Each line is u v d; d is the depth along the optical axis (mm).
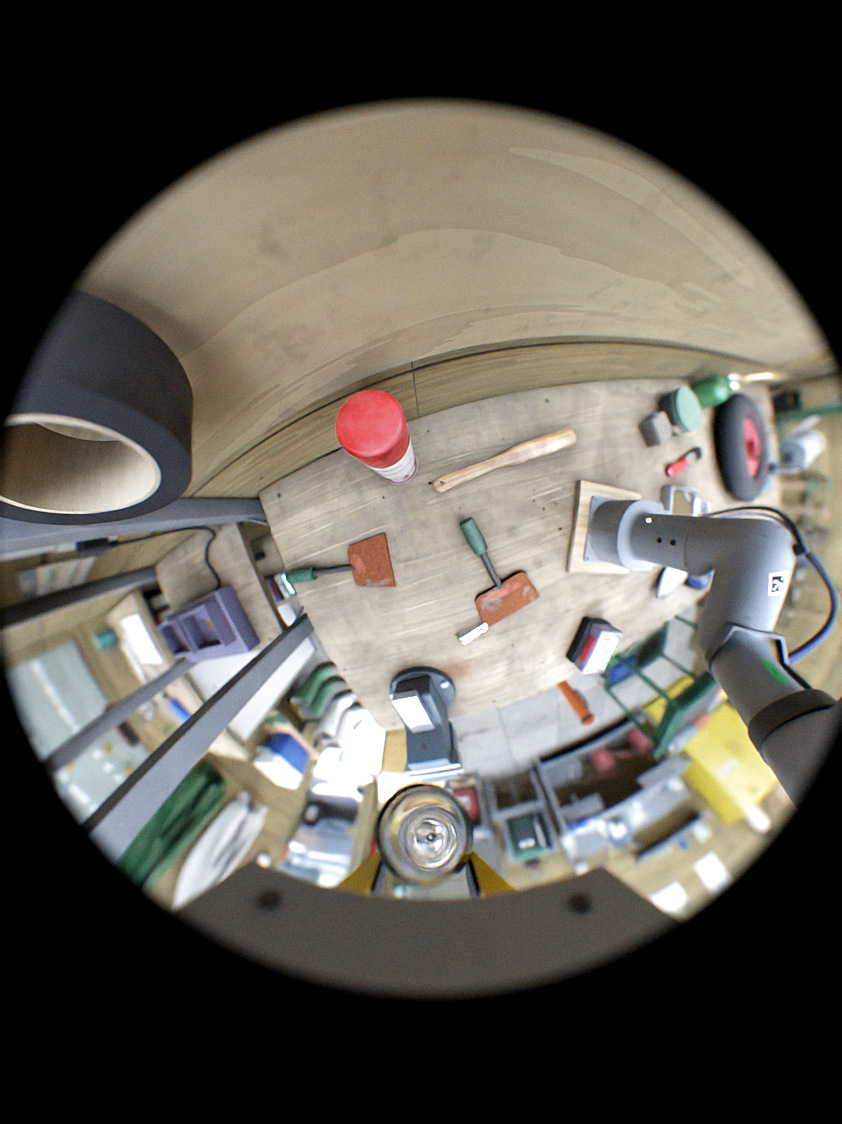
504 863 976
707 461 314
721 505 337
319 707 1163
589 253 56
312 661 1436
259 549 731
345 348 115
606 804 1132
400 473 255
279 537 345
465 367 208
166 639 295
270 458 248
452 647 392
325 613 376
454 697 400
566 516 344
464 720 1577
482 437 318
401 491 334
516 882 770
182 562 332
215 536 318
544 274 77
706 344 122
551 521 346
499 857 960
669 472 313
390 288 78
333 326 92
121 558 202
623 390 292
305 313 75
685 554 167
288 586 693
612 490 322
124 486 55
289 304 65
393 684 389
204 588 344
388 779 945
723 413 251
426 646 391
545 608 379
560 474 329
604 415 305
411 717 315
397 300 88
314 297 68
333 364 126
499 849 1126
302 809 1754
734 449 246
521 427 314
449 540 351
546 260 66
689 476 324
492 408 308
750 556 91
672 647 1526
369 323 100
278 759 858
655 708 1543
